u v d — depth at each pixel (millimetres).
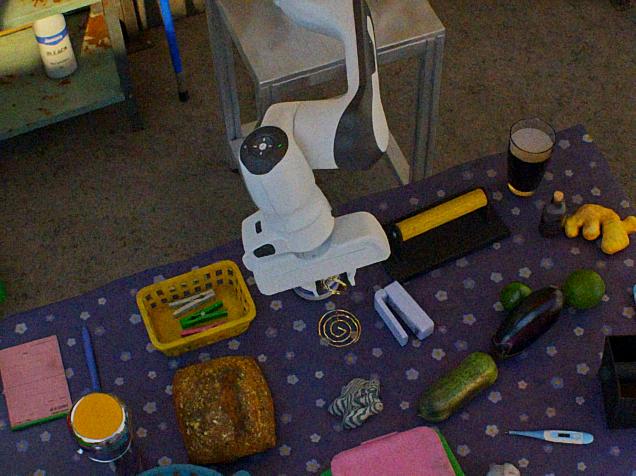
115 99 2899
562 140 2007
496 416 1712
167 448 1696
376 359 1773
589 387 1735
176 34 3226
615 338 1673
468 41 3184
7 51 2992
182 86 3040
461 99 3064
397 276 1846
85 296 1849
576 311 1811
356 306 1827
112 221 2865
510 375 1751
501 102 3055
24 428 1717
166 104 3078
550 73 3111
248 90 3099
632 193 2876
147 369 1771
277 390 1746
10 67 2958
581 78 3099
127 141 3010
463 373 1698
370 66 1549
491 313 1813
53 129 3041
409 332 1798
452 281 1849
